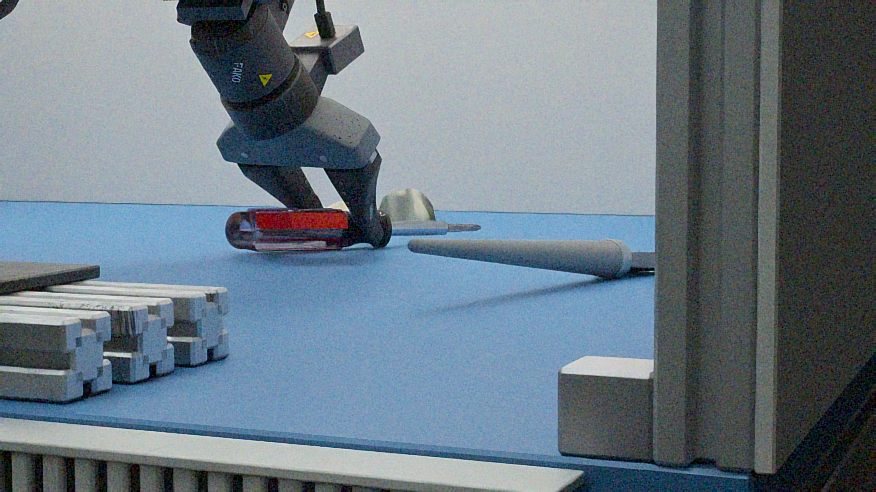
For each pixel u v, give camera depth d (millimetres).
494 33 1596
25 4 1825
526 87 1587
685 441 442
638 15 1534
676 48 434
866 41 595
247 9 1003
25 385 548
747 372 433
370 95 1657
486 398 553
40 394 546
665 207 439
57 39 1811
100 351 560
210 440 497
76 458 490
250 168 1136
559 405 459
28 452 496
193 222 1475
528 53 1583
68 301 597
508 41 1590
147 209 1683
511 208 1603
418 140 1639
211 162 1741
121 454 482
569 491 440
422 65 1630
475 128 1612
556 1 1567
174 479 476
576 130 1569
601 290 892
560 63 1570
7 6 667
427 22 1624
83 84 1801
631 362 467
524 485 435
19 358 554
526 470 454
